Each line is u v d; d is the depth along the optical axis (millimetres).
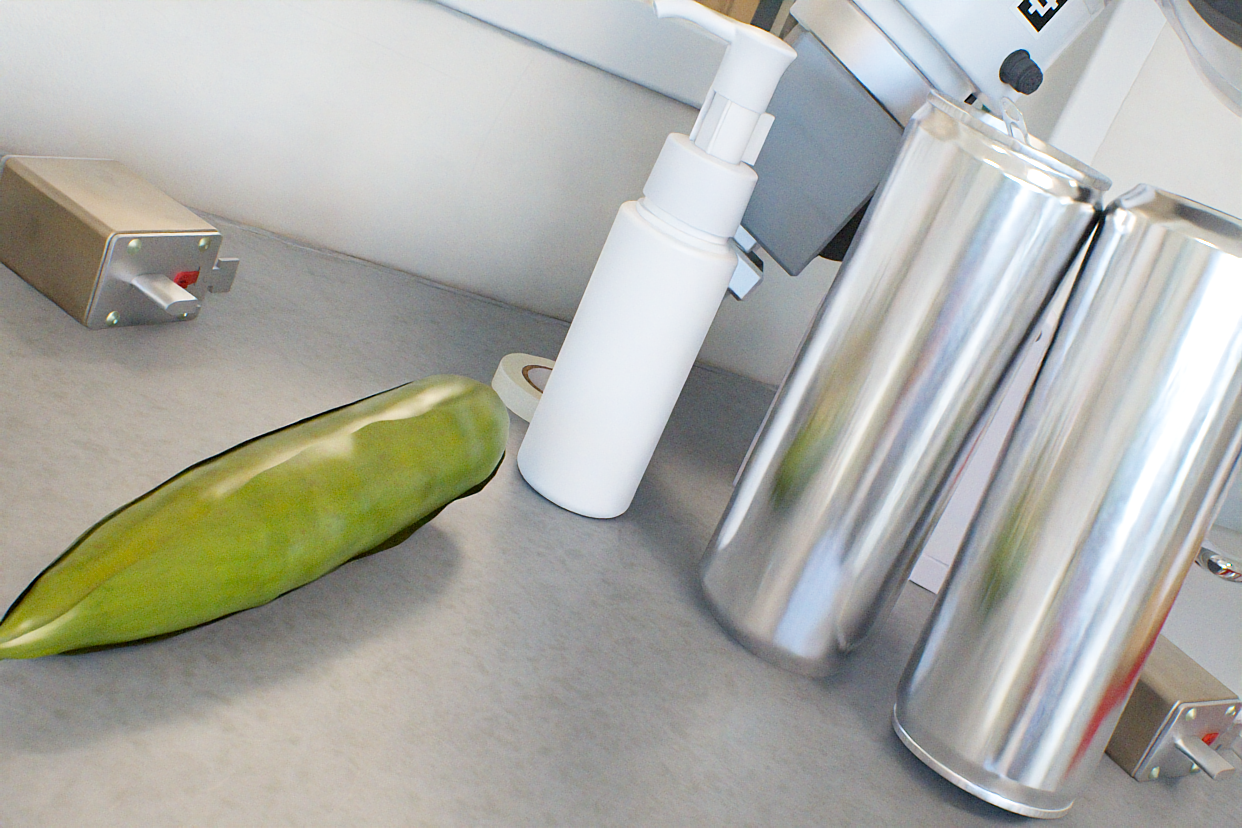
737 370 665
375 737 303
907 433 383
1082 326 366
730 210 418
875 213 387
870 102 443
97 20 503
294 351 460
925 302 373
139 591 277
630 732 349
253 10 520
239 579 296
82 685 278
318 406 432
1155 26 651
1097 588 362
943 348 375
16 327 393
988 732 374
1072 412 363
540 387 525
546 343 575
